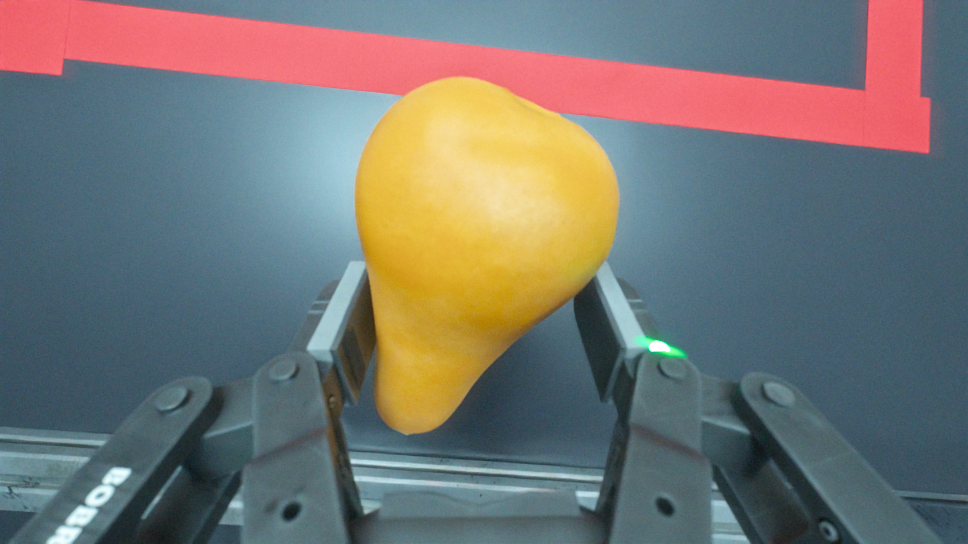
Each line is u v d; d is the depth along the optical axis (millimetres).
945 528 199
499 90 82
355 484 75
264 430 64
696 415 67
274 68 235
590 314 104
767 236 241
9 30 230
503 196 66
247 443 73
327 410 69
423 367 98
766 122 245
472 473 215
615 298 95
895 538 51
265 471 53
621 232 238
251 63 235
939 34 253
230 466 75
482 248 67
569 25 244
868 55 250
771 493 74
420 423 118
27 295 223
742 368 236
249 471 53
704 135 243
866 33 251
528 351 232
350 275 102
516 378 231
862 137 247
